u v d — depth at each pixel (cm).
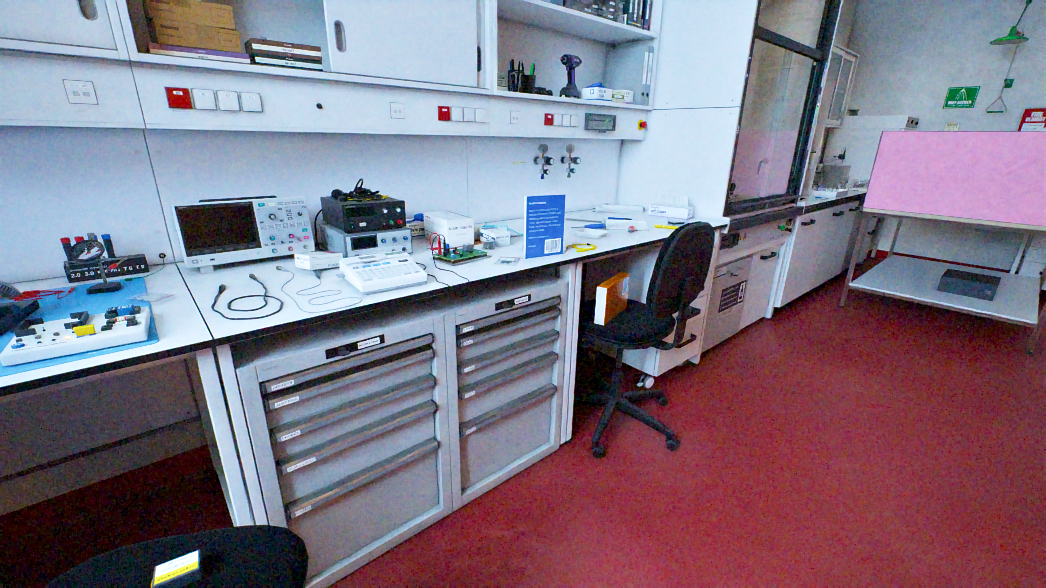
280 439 115.4
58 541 151.8
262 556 84.3
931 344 317.6
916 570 148.3
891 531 163.1
